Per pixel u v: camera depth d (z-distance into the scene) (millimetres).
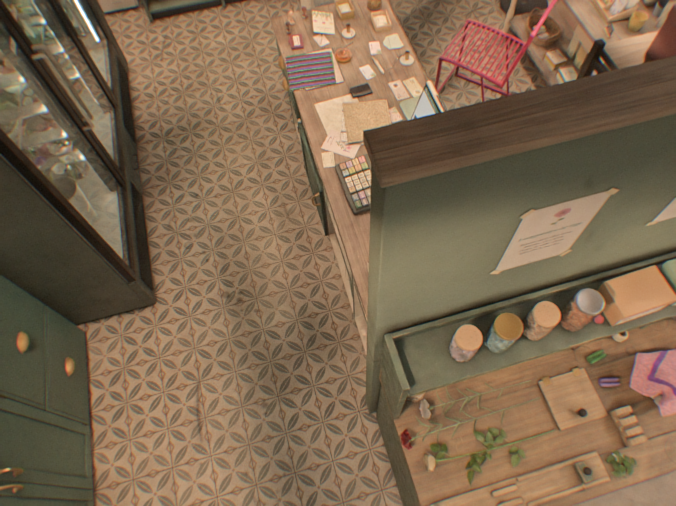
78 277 2515
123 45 4047
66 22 2693
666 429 1780
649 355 1772
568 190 1049
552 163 933
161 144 3574
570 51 3544
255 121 3652
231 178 3426
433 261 1171
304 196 3345
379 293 1248
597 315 1531
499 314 1545
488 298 1532
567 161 942
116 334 2936
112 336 2931
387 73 2571
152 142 3584
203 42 4042
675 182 1170
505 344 1428
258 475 2573
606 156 968
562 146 891
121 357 2872
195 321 2961
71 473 2345
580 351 1914
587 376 1857
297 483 2552
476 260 1240
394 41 2666
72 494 2292
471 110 857
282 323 2944
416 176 821
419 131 839
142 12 4225
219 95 3776
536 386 1858
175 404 2745
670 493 2494
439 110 1948
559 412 1801
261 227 3244
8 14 2007
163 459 2618
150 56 3983
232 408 2729
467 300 1492
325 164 2317
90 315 2878
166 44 4041
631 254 1555
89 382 2811
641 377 1776
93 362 2862
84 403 2623
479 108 859
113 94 3243
